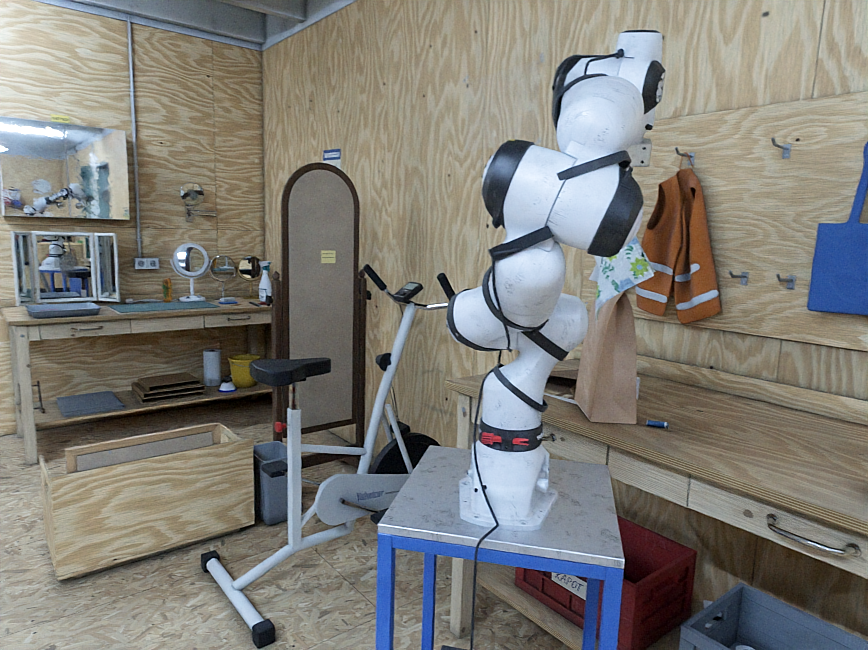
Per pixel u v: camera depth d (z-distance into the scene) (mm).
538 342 1036
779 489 1064
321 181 2723
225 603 1996
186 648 1780
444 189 2670
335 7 3275
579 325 1035
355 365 2982
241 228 4160
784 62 1558
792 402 1582
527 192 766
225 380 4045
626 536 1818
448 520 1016
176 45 3742
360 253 3268
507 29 2306
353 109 3218
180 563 2223
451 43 2564
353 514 2159
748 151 1632
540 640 1862
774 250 1598
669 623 1609
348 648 1800
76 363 3645
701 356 1790
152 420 3819
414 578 2172
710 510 1192
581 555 924
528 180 763
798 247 1552
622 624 1510
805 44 1518
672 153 1803
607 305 1417
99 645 1783
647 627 1553
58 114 3413
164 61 3713
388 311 3093
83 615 1916
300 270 2721
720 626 1490
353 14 3150
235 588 1983
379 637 1027
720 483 1136
